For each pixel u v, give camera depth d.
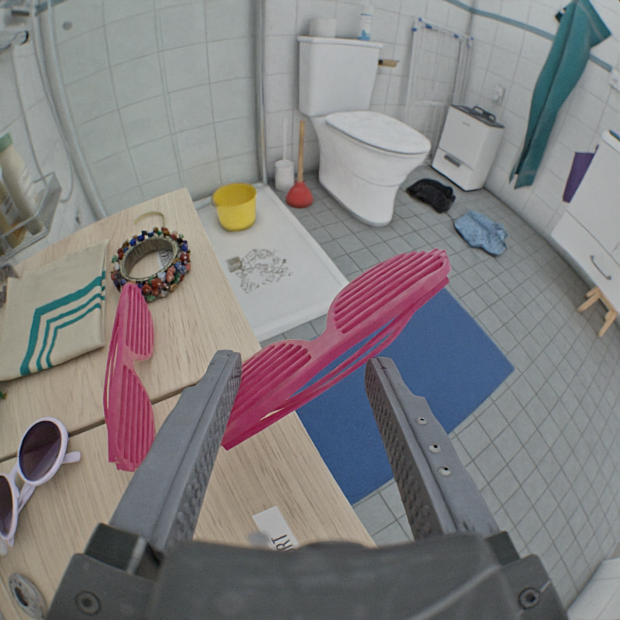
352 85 1.125
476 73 1.298
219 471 0.178
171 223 0.325
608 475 0.631
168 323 0.245
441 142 1.601
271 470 0.182
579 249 0.951
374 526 0.647
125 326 0.181
